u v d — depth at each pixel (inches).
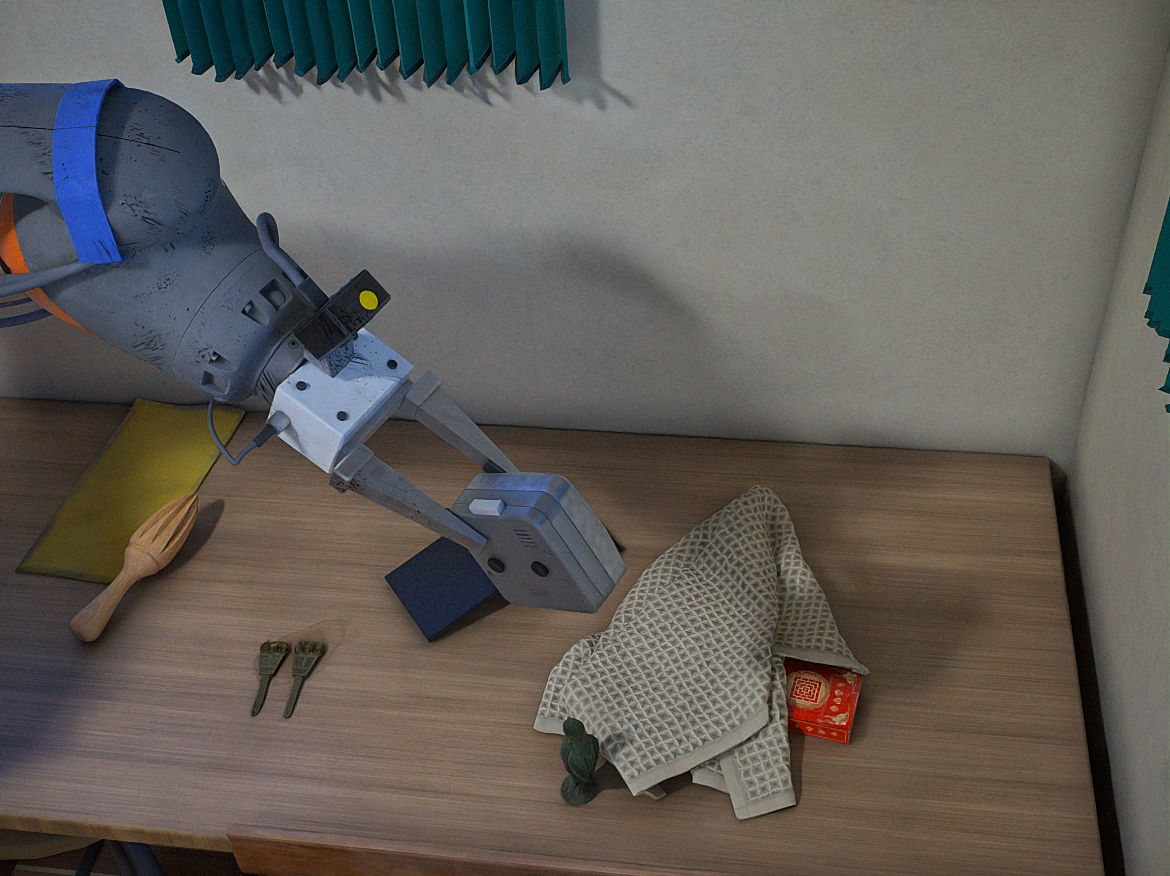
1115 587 44.17
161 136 32.39
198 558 50.77
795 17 42.62
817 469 52.48
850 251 47.83
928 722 43.89
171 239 32.62
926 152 44.97
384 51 43.32
